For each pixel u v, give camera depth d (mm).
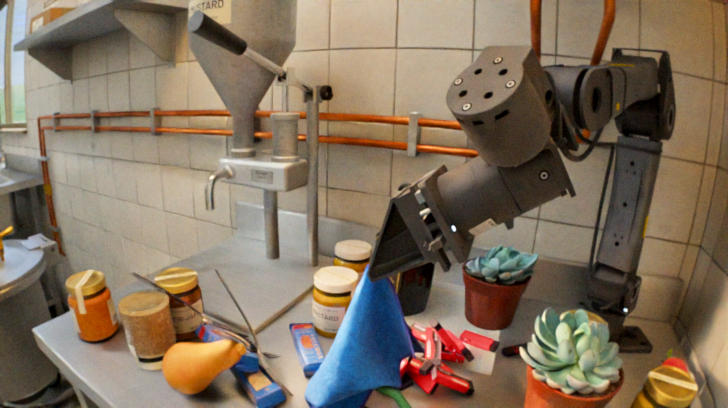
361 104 808
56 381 1397
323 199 908
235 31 578
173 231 1192
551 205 691
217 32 478
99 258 1501
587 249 678
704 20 472
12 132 1712
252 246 926
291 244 955
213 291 706
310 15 805
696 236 573
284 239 961
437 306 706
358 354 399
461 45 690
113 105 1199
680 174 566
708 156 533
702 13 470
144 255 1312
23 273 948
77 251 1606
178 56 1005
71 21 860
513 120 245
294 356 557
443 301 724
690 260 586
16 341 932
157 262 1282
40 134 1522
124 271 1418
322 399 409
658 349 537
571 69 310
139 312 473
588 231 670
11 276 914
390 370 434
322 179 896
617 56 440
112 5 782
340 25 782
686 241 584
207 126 1015
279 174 663
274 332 613
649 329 597
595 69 294
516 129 250
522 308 697
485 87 253
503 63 255
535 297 724
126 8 837
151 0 818
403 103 769
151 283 521
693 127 536
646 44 541
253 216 987
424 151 749
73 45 1260
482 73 264
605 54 580
